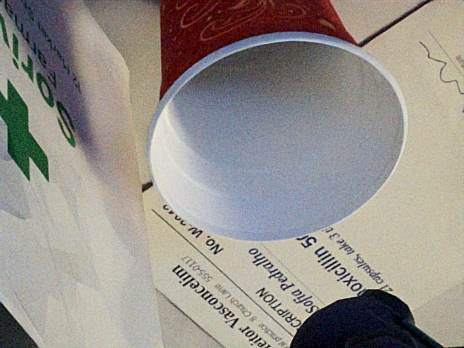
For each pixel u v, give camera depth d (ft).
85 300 1.046
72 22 1.419
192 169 1.288
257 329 1.884
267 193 1.311
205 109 1.380
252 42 1.116
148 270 1.251
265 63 1.452
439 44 1.590
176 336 1.878
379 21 1.558
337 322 0.322
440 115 1.668
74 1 1.447
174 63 1.206
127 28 1.512
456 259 1.852
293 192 1.308
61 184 1.117
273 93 1.415
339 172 1.295
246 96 1.419
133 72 1.556
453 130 1.688
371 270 1.840
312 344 0.322
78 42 1.411
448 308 1.924
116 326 1.101
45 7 1.327
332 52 1.361
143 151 1.639
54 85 1.233
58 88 1.242
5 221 0.939
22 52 1.172
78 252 1.082
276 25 1.151
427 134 1.686
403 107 1.187
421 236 1.808
